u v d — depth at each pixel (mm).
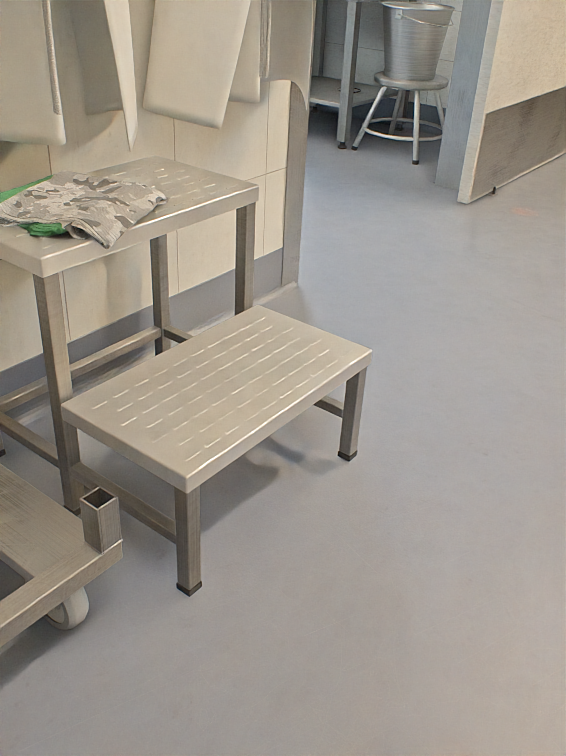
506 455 1366
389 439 1392
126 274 1471
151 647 974
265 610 1035
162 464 953
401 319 1819
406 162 3032
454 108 2625
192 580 1039
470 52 2515
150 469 974
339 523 1191
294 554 1129
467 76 2553
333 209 2494
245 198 1227
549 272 2114
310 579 1087
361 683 942
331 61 3661
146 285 1527
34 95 1073
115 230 1021
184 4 1229
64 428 1089
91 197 1088
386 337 1736
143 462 978
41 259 946
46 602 846
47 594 843
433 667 967
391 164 2997
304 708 909
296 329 1280
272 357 1195
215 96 1315
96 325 1455
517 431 1433
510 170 2777
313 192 2641
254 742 868
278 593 1062
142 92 1342
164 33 1251
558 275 2098
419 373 1603
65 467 1129
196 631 999
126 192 1098
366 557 1130
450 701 926
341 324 1782
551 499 1266
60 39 1175
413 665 969
